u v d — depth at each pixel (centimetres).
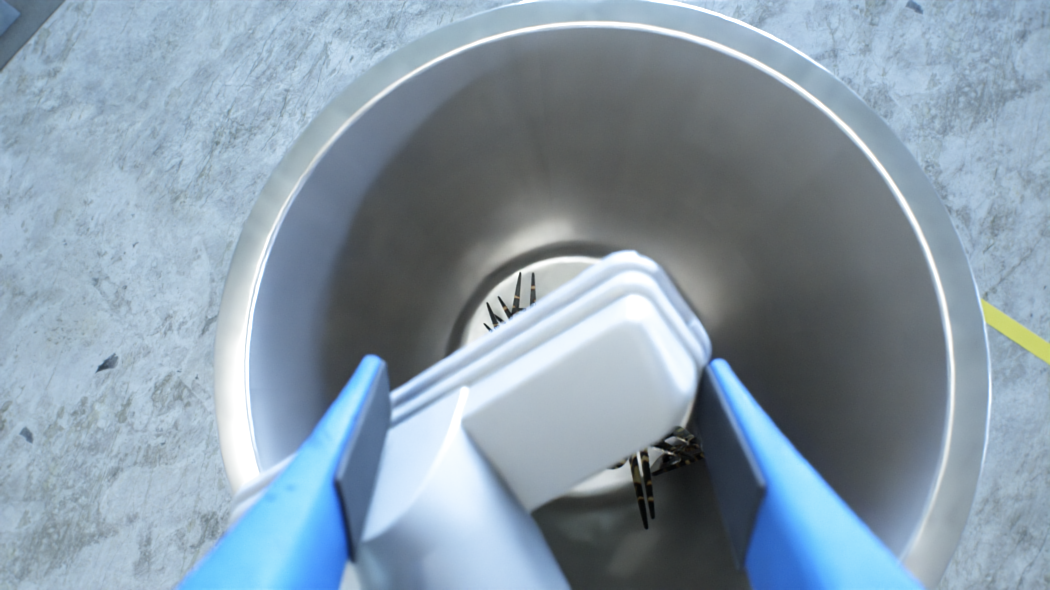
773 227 36.0
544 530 47.3
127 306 63.4
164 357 62.1
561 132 37.8
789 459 10.1
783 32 62.6
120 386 62.0
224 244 63.7
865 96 60.7
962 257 24.8
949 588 52.5
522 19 28.3
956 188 58.4
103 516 59.8
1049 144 58.4
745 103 29.7
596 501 55.4
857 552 8.4
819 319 34.7
